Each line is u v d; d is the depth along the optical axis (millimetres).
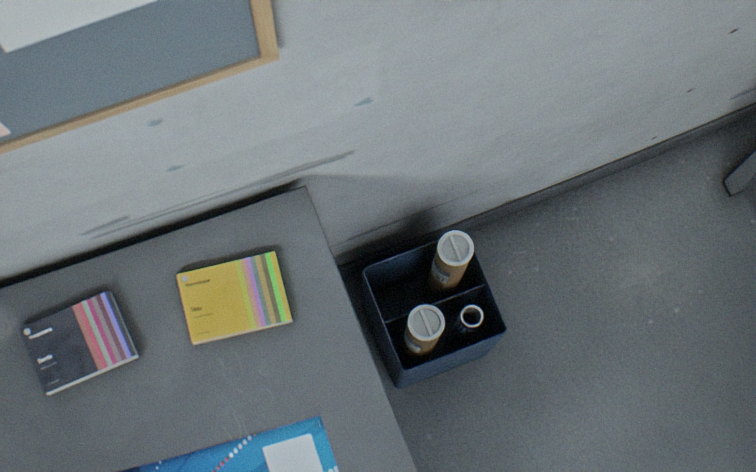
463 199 2283
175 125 1351
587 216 2565
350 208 2007
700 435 2350
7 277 1646
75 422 1533
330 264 1649
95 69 1108
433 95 1614
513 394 2387
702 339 2444
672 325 2458
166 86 1208
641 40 1770
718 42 1970
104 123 1266
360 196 1959
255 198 1739
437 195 2166
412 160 1877
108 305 1587
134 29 1065
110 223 1591
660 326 2457
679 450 2336
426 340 1953
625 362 2421
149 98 1205
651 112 2245
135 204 1556
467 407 2373
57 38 1022
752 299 2485
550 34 1573
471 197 2295
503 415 2367
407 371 2083
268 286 1612
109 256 1642
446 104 1675
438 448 2333
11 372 1559
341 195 1907
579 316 2465
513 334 2445
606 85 1926
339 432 1543
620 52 1783
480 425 2357
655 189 2595
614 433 2352
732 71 2214
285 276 1639
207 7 1083
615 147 2406
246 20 1140
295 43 1268
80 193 1437
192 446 1527
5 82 1058
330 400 1563
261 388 1567
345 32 1294
